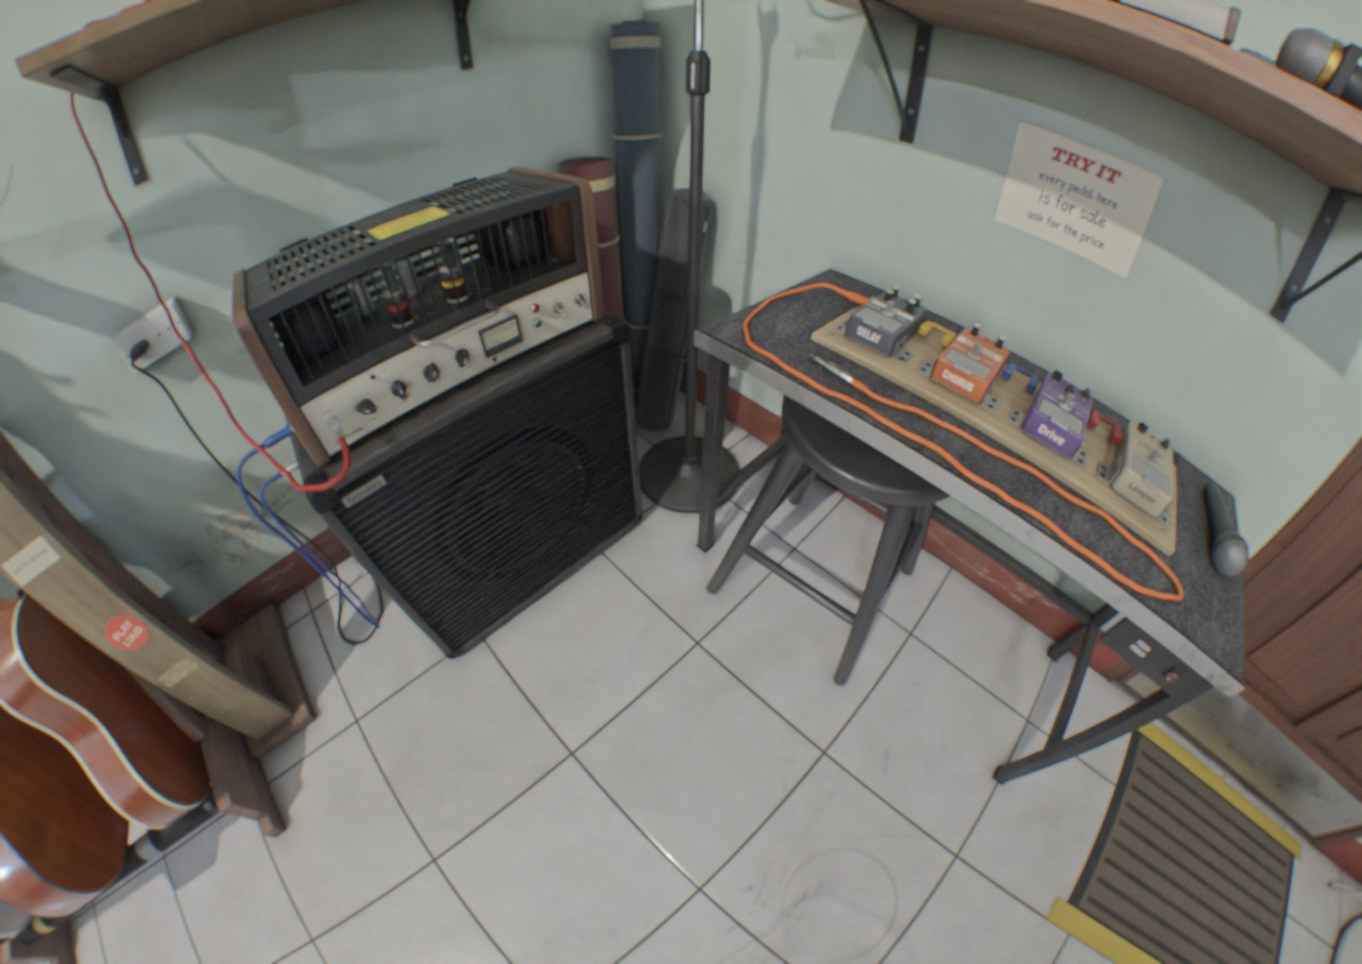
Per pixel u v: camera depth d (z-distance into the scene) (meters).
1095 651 0.745
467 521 0.672
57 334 0.323
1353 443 0.242
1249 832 0.396
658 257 1.001
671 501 1.073
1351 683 0.269
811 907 0.538
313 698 0.734
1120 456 0.424
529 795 0.662
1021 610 0.862
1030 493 0.434
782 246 0.876
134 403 0.476
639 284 1.076
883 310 0.590
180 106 0.329
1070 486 0.437
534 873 0.574
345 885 0.507
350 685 0.764
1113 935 0.381
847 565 0.978
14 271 0.229
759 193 0.842
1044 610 0.814
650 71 0.740
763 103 0.717
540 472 0.798
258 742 0.627
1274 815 0.392
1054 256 0.525
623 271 1.144
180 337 0.394
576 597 0.928
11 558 0.214
